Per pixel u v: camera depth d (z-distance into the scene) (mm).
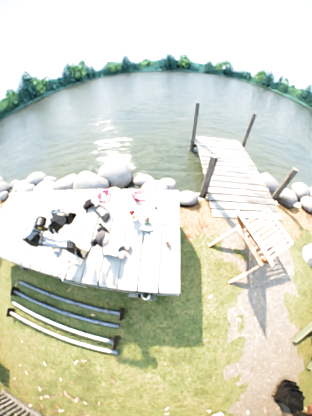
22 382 509
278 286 1229
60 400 512
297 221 1723
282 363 708
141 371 839
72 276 881
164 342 1014
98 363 854
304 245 1484
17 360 656
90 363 843
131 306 1215
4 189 2294
